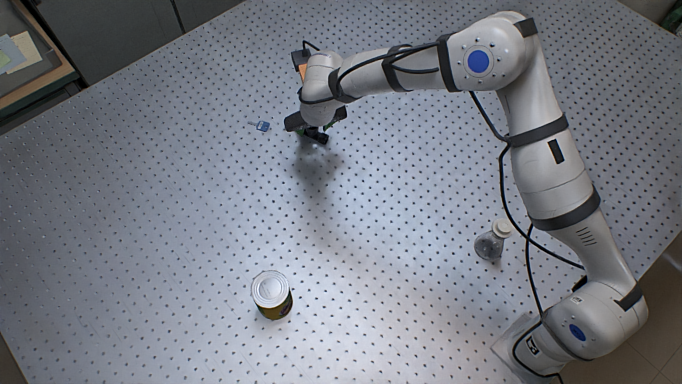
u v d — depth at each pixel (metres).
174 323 0.985
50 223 1.090
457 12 1.432
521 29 0.584
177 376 0.936
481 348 0.966
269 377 0.936
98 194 1.127
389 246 1.070
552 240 1.080
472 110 1.255
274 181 1.148
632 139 1.215
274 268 1.043
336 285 1.026
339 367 0.946
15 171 1.155
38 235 1.076
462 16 1.424
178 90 1.280
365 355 0.958
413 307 1.005
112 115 1.238
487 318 0.995
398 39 1.376
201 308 1.000
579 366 1.743
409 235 1.083
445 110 1.255
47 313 0.993
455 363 0.952
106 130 1.218
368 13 1.427
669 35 1.393
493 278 1.046
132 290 1.017
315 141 1.204
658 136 1.220
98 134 1.209
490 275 1.040
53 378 0.932
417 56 0.653
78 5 1.592
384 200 1.126
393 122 1.235
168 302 1.006
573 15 1.430
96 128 1.218
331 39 1.374
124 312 1.006
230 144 1.198
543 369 0.883
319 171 1.162
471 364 0.951
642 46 1.371
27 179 1.145
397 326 0.986
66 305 1.001
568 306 0.691
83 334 0.973
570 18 1.423
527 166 0.641
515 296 1.018
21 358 0.950
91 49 1.735
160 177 1.151
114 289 1.018
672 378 1.726
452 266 1.049
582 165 0.634
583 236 0.649
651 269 1.923
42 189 1.132
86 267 1.041
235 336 0.976
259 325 0.984
